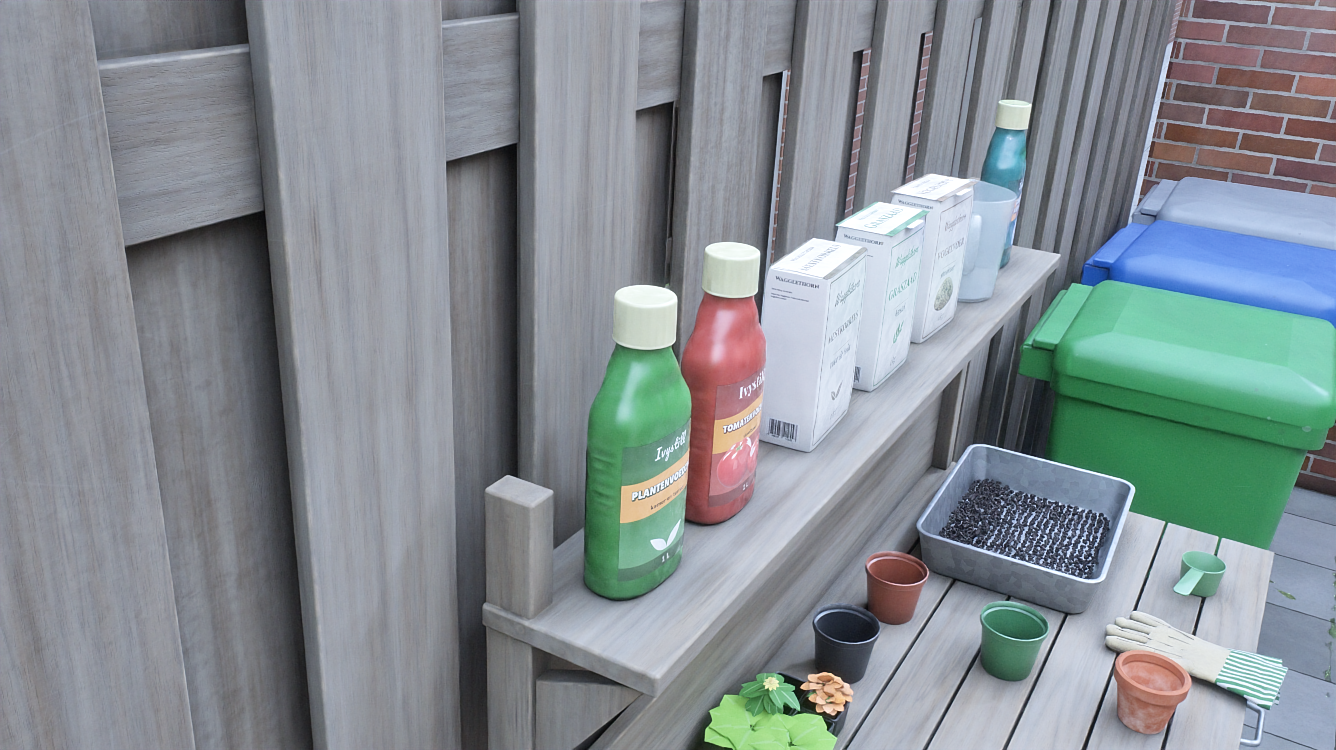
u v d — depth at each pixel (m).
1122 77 3.055
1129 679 1.393
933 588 1.683
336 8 0.646
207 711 0.736
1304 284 2.528
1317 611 3.198
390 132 0.707
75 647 0.598
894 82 1.479
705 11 1.009
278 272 0.666
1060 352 2.172
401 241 0.739
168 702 0.663
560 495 0.993
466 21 0.770
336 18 0.648
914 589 1.564
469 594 0.965
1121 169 3.356
